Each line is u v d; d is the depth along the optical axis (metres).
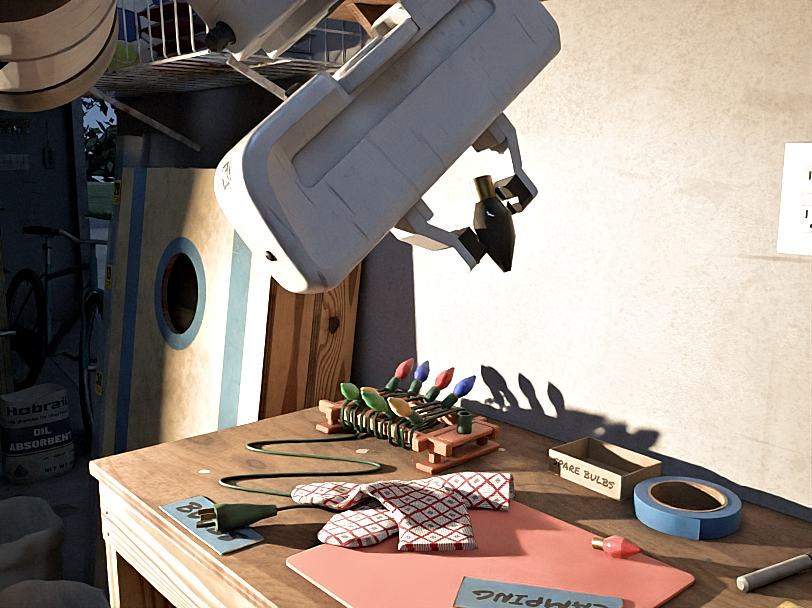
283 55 1.261
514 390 1.142
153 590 1.037
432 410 1.100
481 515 0.846
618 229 0.981
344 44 1.344
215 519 0.811
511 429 1.130
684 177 0.906
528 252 1.093
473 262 0.394
